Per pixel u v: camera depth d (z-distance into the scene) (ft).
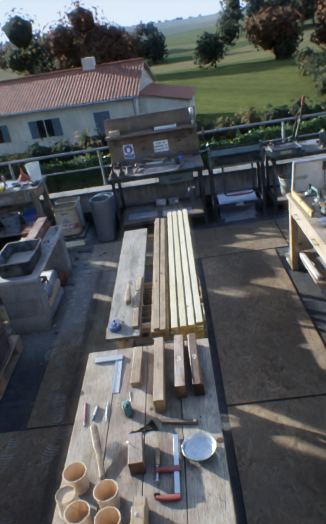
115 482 5.863
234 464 9.426
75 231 21.361
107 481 5.935
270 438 9.821
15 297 14.324
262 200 20.120
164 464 6.376
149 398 7.563
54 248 17.543
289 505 8.439
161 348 8.266
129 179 19.305
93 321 14.966
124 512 5.829
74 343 14.041
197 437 6.617
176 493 5.889
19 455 10.475
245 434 10.017
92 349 13.627
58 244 17.463
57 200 22.078
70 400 11.825
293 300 14.268
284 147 19.213
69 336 14.418
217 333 13.377
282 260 16.682
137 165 20.351
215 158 19.233
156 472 6.218
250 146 19.125
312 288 14.754
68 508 5.668
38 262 14.893
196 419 6.941
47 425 11.172
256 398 10.898
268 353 12.255
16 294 14.272
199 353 8.387
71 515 5.721
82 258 19.512
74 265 19.022
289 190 19.972
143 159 21.221
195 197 21.434
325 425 9.899
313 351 12.050
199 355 8.337
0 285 14.038
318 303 13.976
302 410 10.361
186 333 9.942
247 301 14.615
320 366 11.516
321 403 10.456
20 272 14.068
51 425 11.165
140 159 21.220
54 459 10.216
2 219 21.195
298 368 11.575
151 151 21.046
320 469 8.989
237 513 8.491
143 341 12.401
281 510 8.379
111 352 8.821
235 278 16.004
